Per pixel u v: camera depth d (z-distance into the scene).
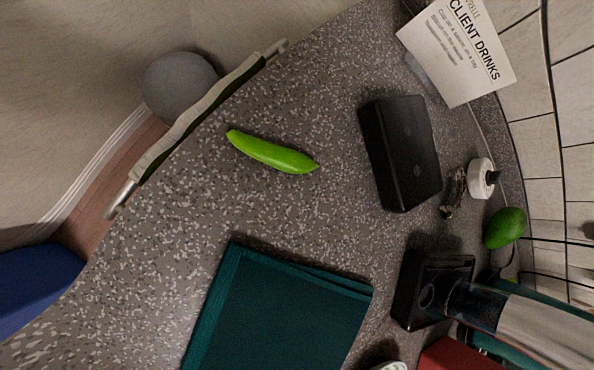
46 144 0.411
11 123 0.340
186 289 0.129
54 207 0.560
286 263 0.152
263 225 0.153
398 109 0.173
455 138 0.268
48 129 0.392
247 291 0.137
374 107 0.165
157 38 0.517
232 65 0.696
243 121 0.145
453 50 0.188
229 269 0.132
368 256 0.197
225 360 0.129
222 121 0.139
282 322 0.148
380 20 0.206
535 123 0.226
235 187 0.143
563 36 0.155
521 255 0.456
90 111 0.478
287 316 0.150
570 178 0.237
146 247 0.118
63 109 0.393
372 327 0.203
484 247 0.327
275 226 0.157
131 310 0.111
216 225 0.138
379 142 0.174
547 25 0.156
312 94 0.168
